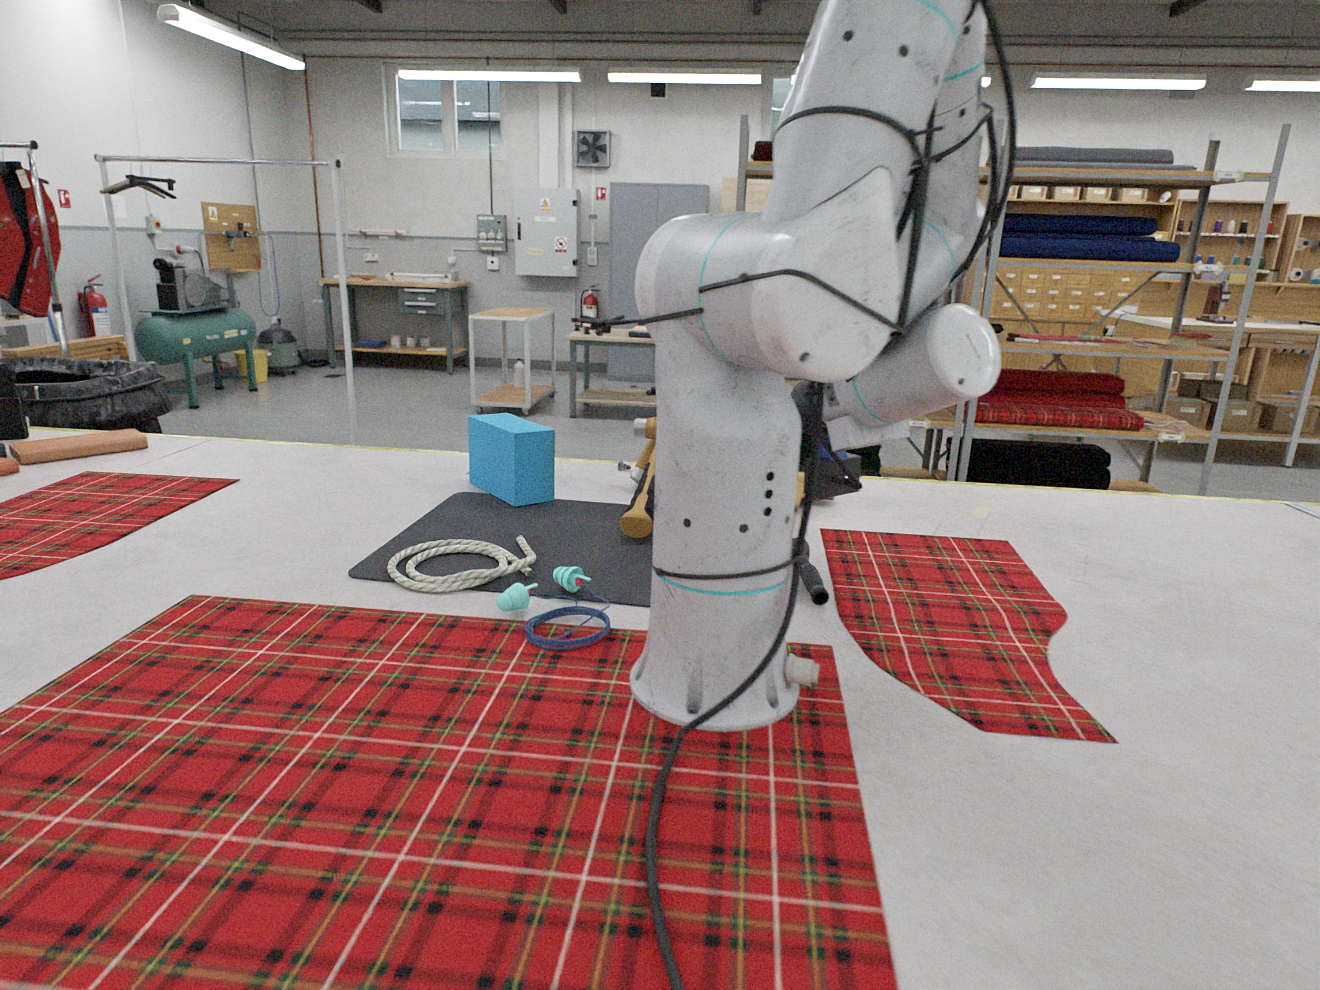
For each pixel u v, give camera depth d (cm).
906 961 48.8
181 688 74.8
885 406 88.2
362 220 824.3
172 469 142.2
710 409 65.8
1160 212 735.0
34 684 74.9
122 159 391.8
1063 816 61.8
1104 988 47.4
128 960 47.0
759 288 56.7
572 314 827.2
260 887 52.5
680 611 70.8
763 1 726.1
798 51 731.4
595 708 73.7
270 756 65.5
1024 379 412.7
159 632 84.9
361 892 52.3
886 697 77.3
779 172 59.3
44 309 367.7
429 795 61.6
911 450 558.2
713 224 63.9
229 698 73.4
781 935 50.1
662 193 740.3
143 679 76.1
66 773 62.7
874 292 58.8
